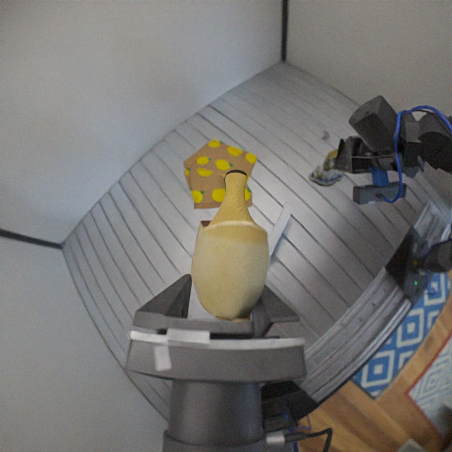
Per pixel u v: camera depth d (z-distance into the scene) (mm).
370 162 297
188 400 74
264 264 123
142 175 689
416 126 175
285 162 624
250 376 80
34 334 322
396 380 987
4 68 152
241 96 723
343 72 575
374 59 424
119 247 631
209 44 497
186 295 170
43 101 293
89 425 251
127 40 333
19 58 167
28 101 259
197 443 56
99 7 210
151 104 561
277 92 705
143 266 601
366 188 300
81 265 640
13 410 121
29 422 132
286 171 611
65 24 190
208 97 703
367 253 511
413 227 468
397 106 491
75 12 183
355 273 504
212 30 453
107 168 626
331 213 558
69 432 192
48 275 518
